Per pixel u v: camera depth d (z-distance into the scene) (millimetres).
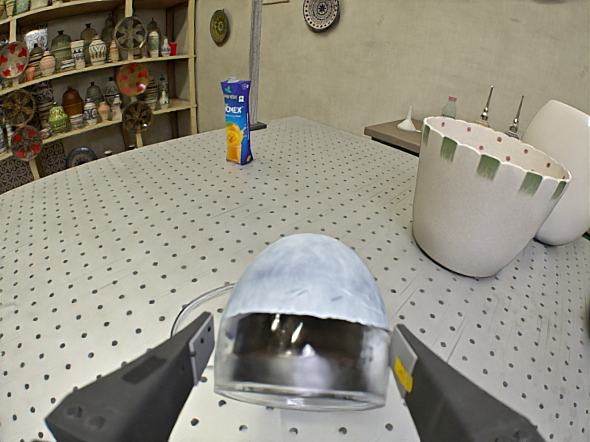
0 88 1095
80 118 1685
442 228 293
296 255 128
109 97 2065
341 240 359
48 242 294
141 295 252
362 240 367
